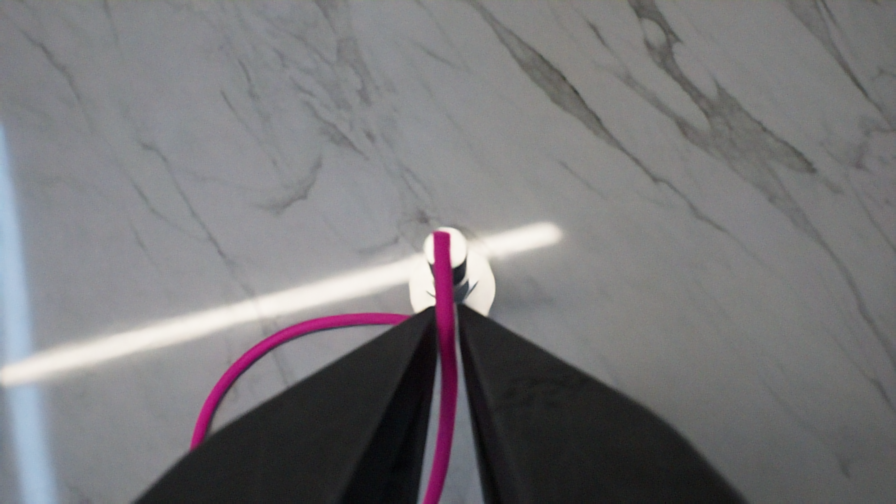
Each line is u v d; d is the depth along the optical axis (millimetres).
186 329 192
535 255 194
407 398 95
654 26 208
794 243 193
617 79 205
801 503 179
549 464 64
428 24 210
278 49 209
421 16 210
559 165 199
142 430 187
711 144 200
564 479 61
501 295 192
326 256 196
